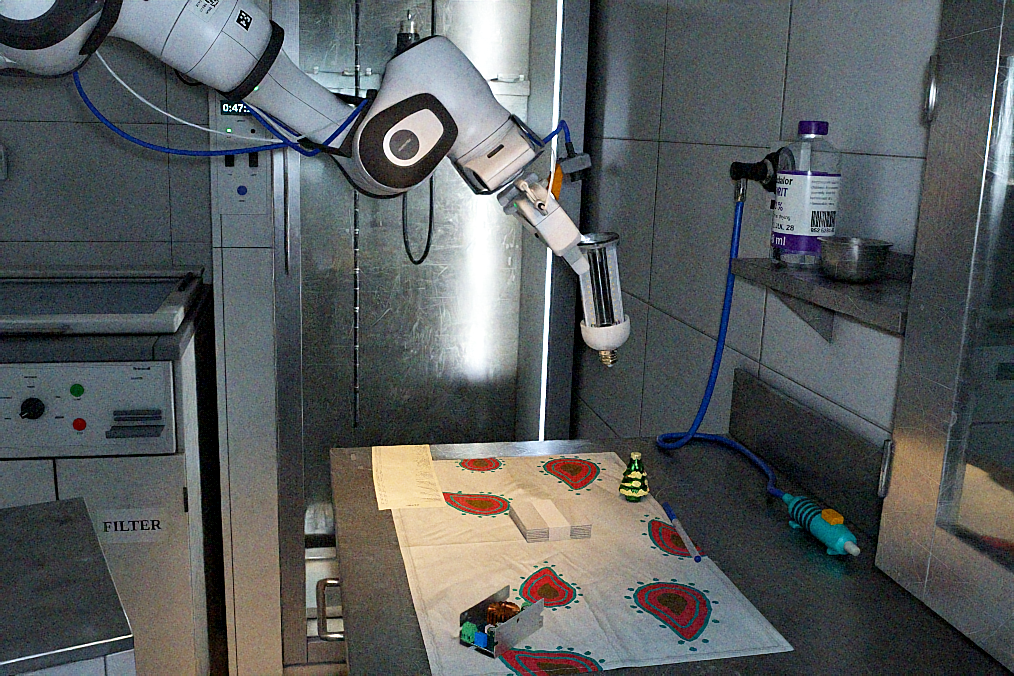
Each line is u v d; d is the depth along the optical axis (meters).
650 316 1.748
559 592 0.896
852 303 0.881
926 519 0.738
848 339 1.108
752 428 1.322
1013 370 0.779
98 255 2.383
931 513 0.731
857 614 0.870
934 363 0.727
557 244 1.022
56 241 2.354
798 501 1.062
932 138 0.724
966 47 0.683
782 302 1.262
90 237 2.370
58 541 1.103
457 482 1.166
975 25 0.673
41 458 1.737
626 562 0.963
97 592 0.988
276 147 1.129
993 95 0.658
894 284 0.964
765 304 1.309
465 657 0.779
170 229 2.407
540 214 1.017
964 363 0.700
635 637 0.819
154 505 1.793
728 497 1.148
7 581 1.001
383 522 1.043
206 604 2.107
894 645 0.816
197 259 2.437
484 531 1.027
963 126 0.689
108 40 2.278
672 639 0.817
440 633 0.815
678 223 1.611
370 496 1.114
